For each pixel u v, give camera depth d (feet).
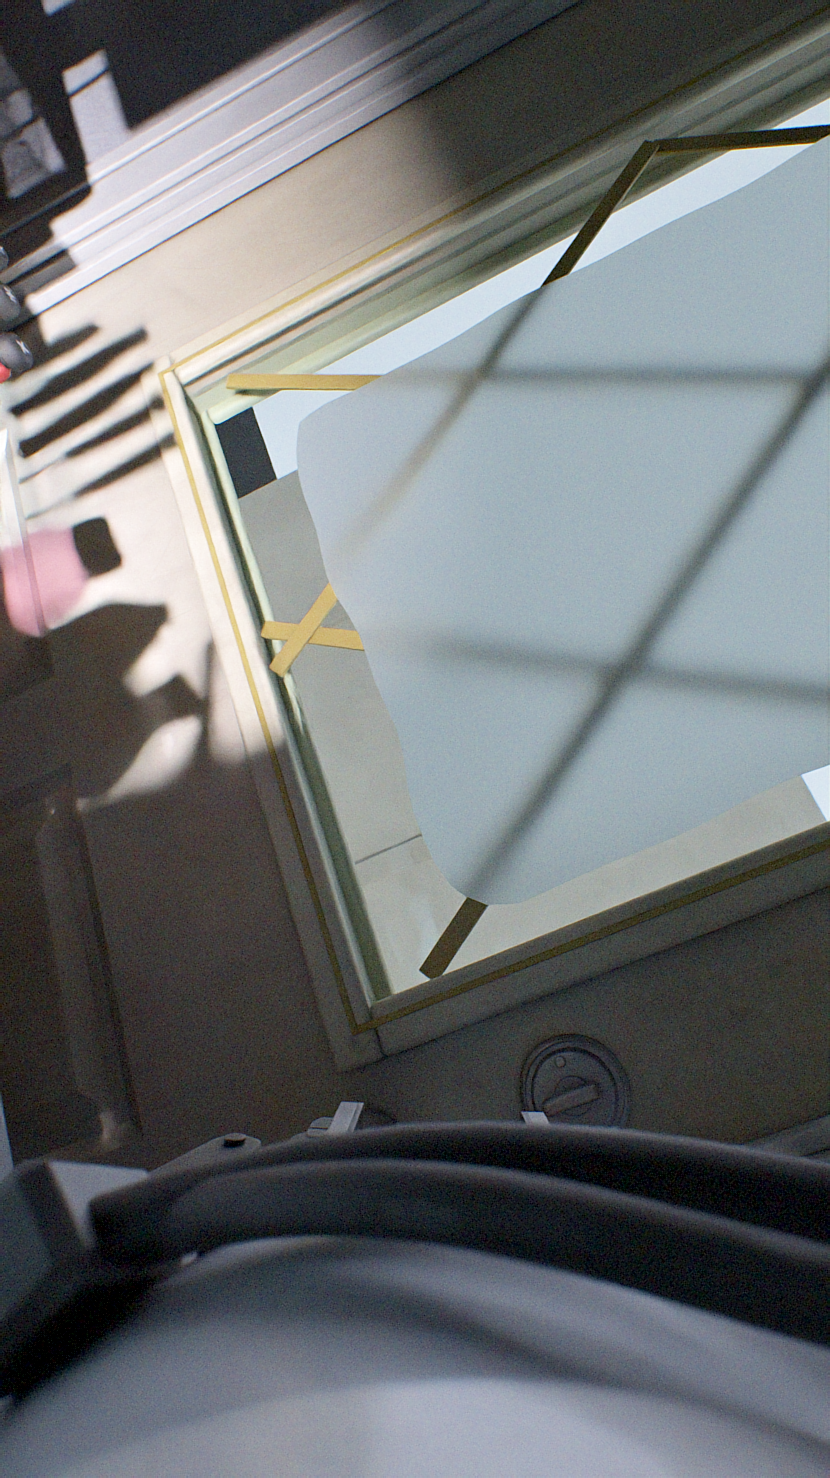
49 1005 1.821
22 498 2.301
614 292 1.943
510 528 1.834
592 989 1.510
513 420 1.921
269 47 2.415
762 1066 1.398
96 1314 0.169
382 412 2.038
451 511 1.895
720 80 1.990
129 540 2.144
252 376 2.240
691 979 1.468
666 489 1.756
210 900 1.779
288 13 2.436
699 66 2.011
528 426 1.903
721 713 1.593
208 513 2.039
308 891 1.676
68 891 1.915
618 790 1.607
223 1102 1.643
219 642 1.917
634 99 2.039
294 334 2.264
